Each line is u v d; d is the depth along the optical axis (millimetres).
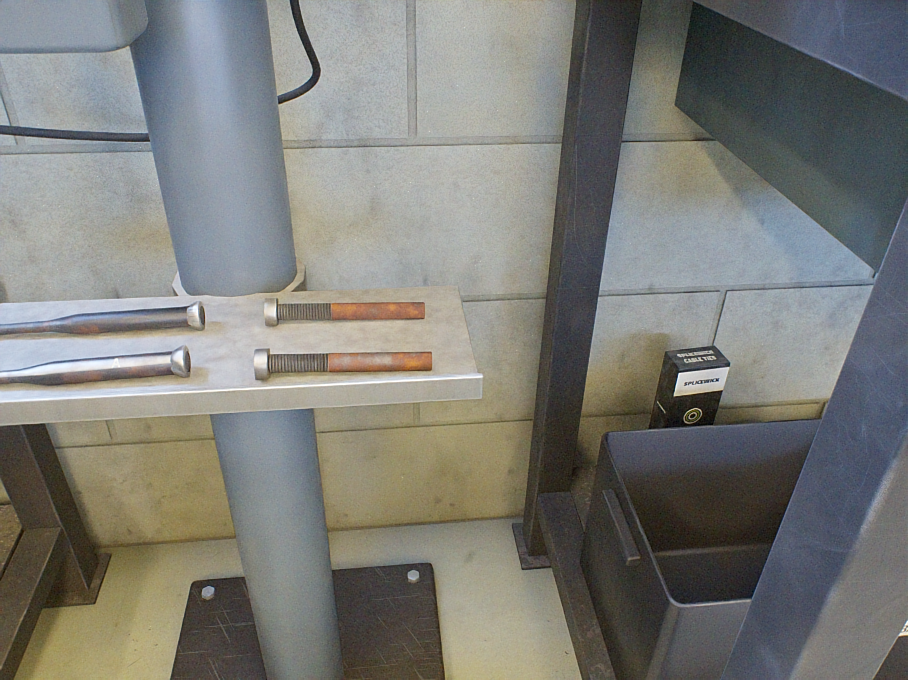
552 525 969
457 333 510
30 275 843
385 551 1102
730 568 910
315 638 796
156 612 1008
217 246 521
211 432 1000
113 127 762
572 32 761
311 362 457
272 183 521
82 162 779
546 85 789
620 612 758
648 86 802
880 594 346
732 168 867
